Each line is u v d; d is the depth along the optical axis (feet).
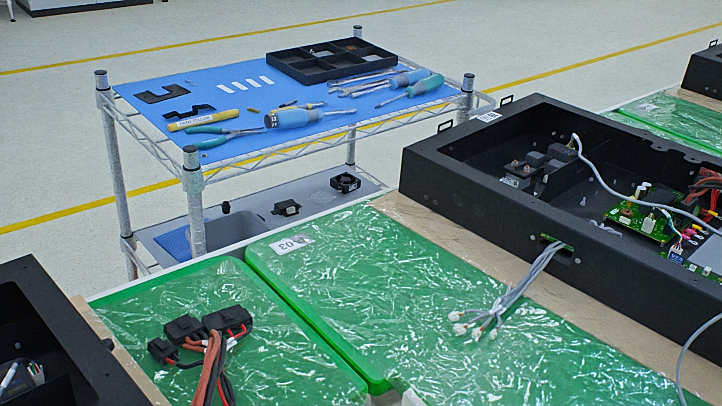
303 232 3.722
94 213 8.431
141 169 9.462
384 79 4.869
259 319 3.092
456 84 4.952
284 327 3.056
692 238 3.890
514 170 4.160
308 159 10.031
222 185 9.218
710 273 3.534
